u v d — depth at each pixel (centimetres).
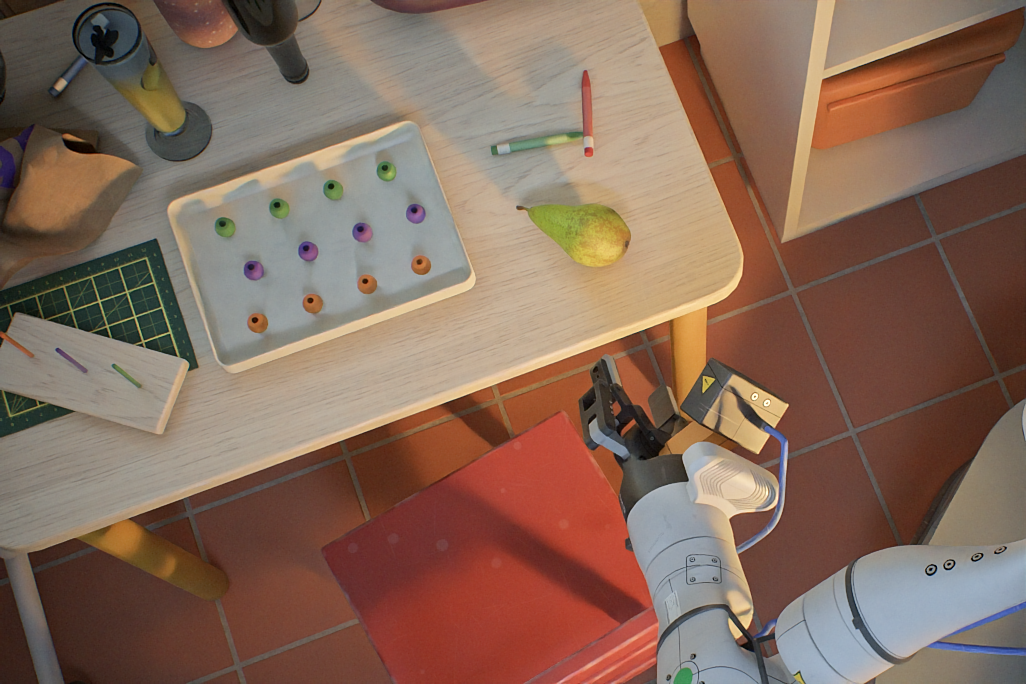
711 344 193.1
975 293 195.0
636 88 144.6
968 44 172.2
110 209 140.8
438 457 189.2
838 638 96.3
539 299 139.4
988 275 195.6
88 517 134.1
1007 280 195.5
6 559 174.9
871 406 191.2
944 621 94.0
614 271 140.1
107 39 125.7
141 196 141.5
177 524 186.9
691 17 194.5
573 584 155.2
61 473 135.0
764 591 185.4
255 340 138.0
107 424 136.2
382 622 154.1
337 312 138.7
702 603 104.9
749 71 172.9
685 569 107.7
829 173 189.4
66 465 135.2
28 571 175.3
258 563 185.8
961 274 195.6
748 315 194.1
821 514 187.8
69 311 138.5
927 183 190.0
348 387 137.2
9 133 141.7
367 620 154.1
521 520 156.7
